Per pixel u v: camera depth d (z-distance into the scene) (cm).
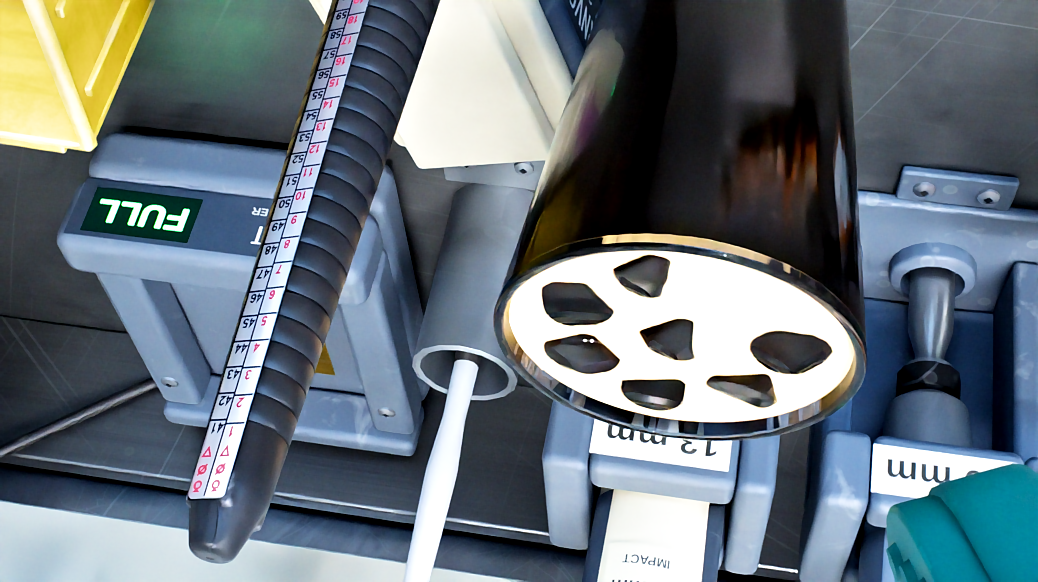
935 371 50.5
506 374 54.3
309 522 68.5
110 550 64.6
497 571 66.7
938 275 53.0
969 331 55.4
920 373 50.6
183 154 55.2
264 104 54.2
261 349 22.5
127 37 46.8
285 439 22.2
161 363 62.9
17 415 69.7
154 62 53.3
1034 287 52.1
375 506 66.1
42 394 70.2
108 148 55.6
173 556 64.3
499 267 53.6
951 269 52.8
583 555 66.9
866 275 55.4
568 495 48.5
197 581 63.6
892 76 46.9
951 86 46.8
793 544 64.0
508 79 42.5
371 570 63.5
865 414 53.7
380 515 66.4
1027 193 50.6
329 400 66.0
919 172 50.2
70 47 42.6
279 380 22.3
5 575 64.2
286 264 23.3
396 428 64.1
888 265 54.6
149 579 63.8
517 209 55.1
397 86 25.6
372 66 25.3
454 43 41.5
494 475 66.6
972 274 53.1
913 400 49.8
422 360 53.8
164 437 68.6
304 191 24.0
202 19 50.8
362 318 56.4
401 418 63.2
